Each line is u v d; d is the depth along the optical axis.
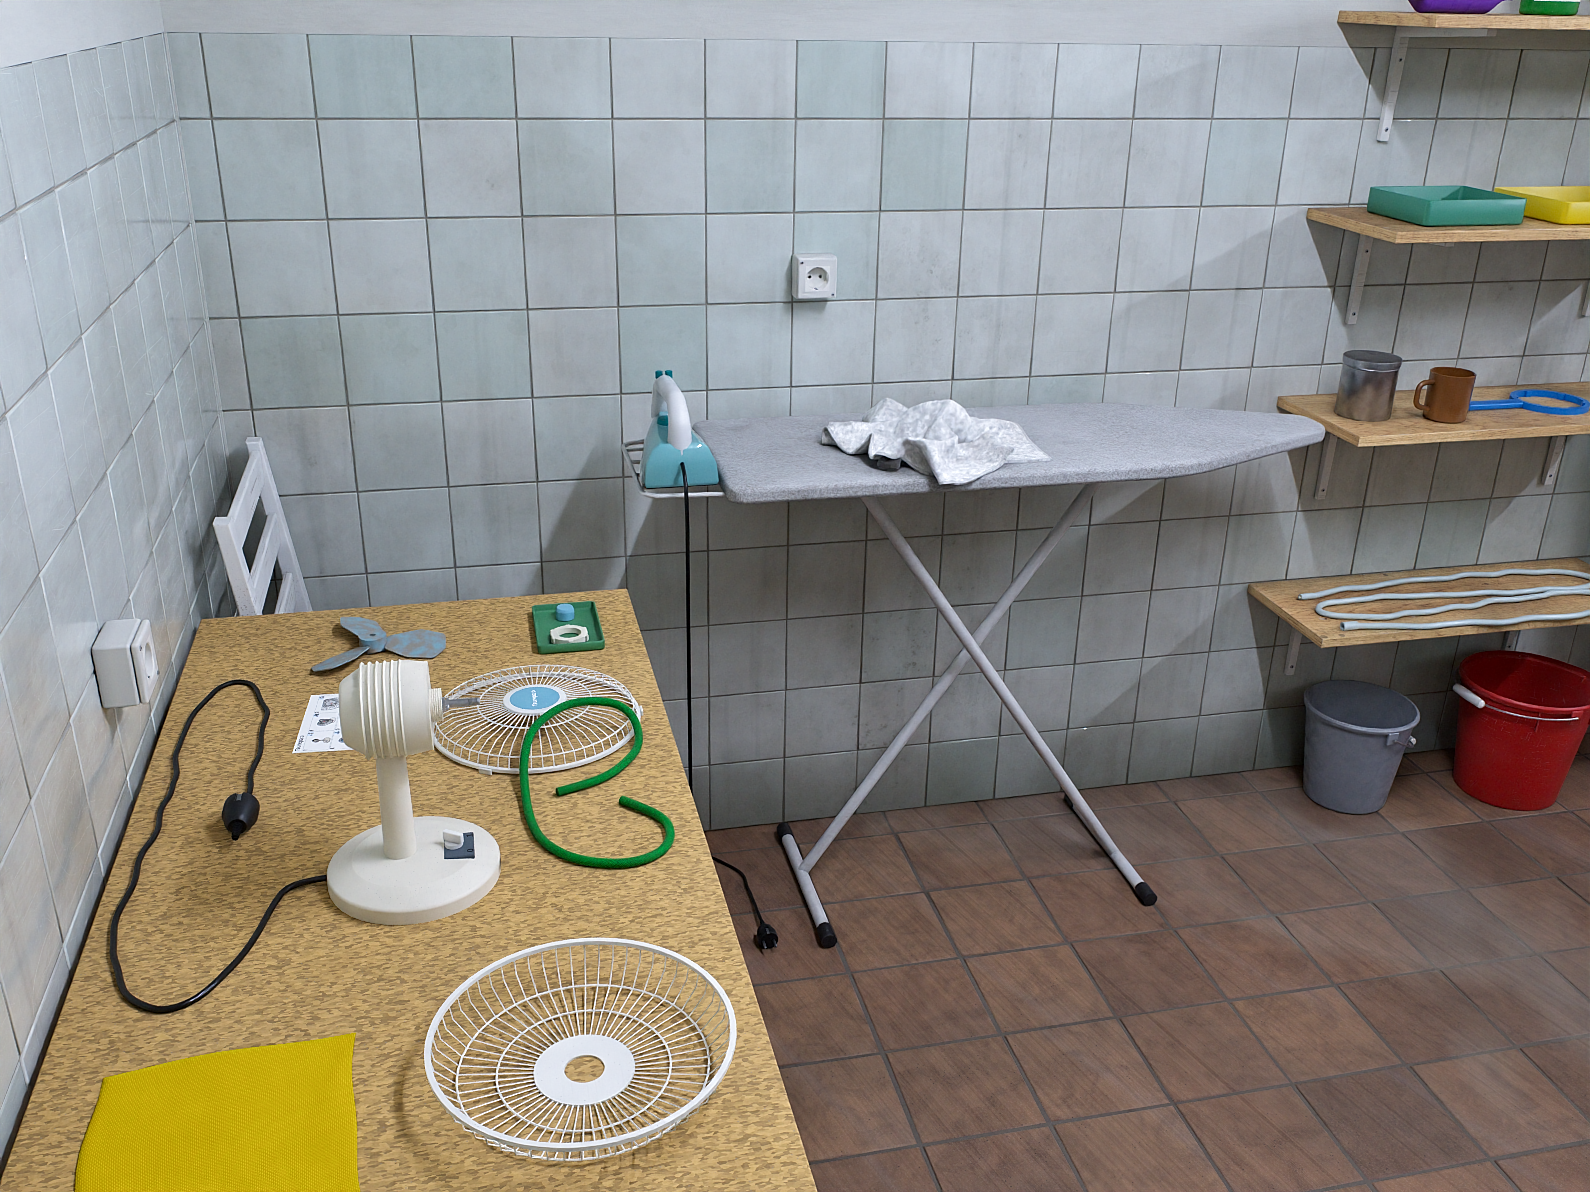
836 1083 2.241
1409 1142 2.151
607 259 2.399
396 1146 1.110
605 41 2.264
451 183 2.295
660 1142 1.119
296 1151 1.101
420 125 2.250
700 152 2.366
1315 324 2.759
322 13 2.157
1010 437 2.410
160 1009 1.242
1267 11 2.493
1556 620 2.828
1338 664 3.101
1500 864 2.844
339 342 2.352
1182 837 2.912
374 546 2.502
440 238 2.324
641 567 2.634
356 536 2.487
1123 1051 2.322
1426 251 2.752
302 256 2.286
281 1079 1.172
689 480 2.195
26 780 1.237
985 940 2.584
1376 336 2.800
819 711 2.845
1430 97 2.628
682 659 2.729
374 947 1.335
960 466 2.273
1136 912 2.672
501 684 1.768
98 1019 1.236
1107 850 2.812
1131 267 2.624
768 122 2.372
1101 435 2.460
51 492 1.373
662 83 2.309
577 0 2.231
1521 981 2.507
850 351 2.562
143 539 1.738
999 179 2.501
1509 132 2.693
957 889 2.728
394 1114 1.141
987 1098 2.218
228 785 1.595
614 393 2.493
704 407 2.541
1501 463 2.990
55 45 1.509
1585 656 3.258
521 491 2.524
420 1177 1.081
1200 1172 2.088
